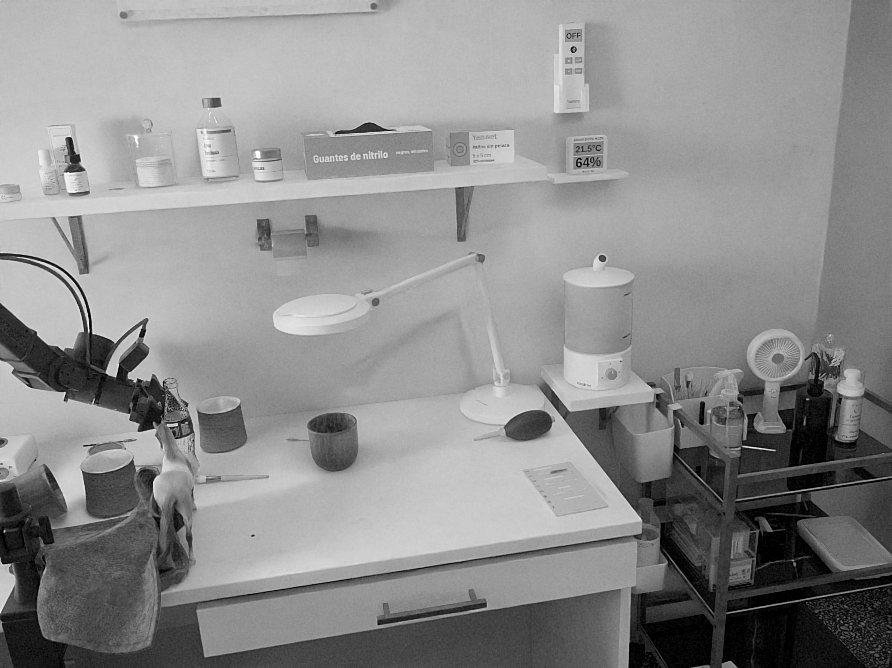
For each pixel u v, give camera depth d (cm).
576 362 157.0
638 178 162.4
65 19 134.2
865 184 186.3
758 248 172.6
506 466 138.7
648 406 173.1
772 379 168.8
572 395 155.8
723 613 152.4
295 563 114.7
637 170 161.9
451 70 148.8
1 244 143.2
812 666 178.0
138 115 141.0
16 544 104.6
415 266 159.2
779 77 161.5
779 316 179.0
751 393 179.2
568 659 163.3
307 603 116.1
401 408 163.2
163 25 137.3
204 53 139.9
